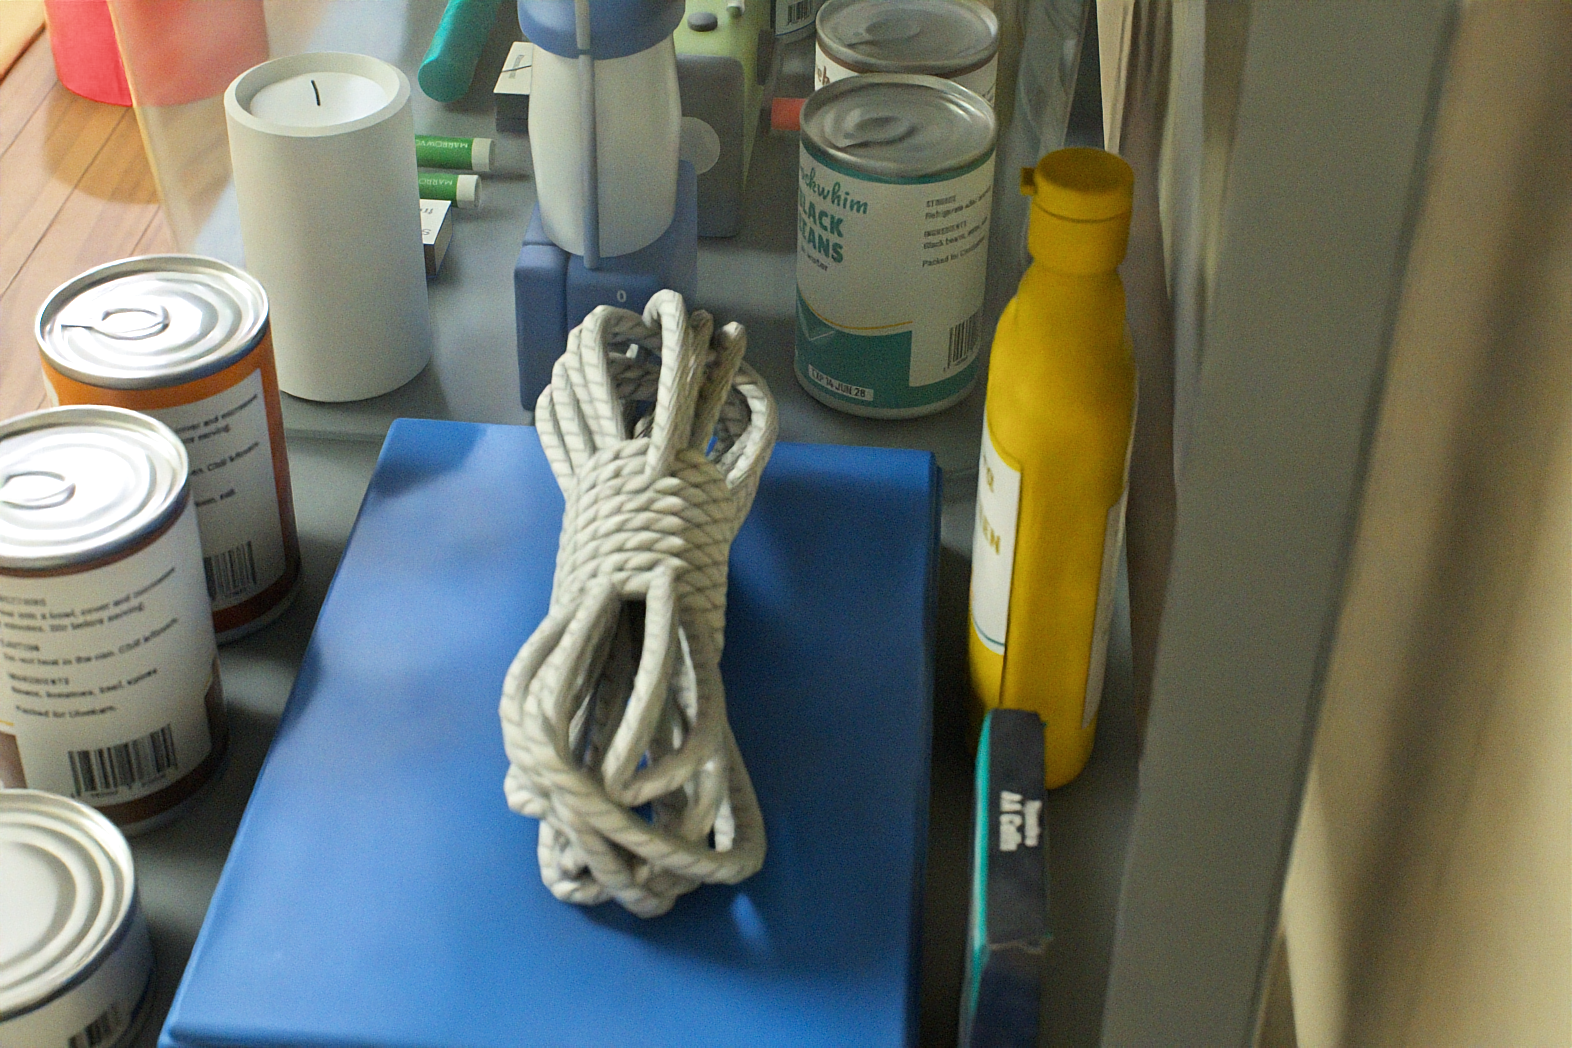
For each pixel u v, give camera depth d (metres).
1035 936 0.551
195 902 0.701
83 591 0.666
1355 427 0.404
